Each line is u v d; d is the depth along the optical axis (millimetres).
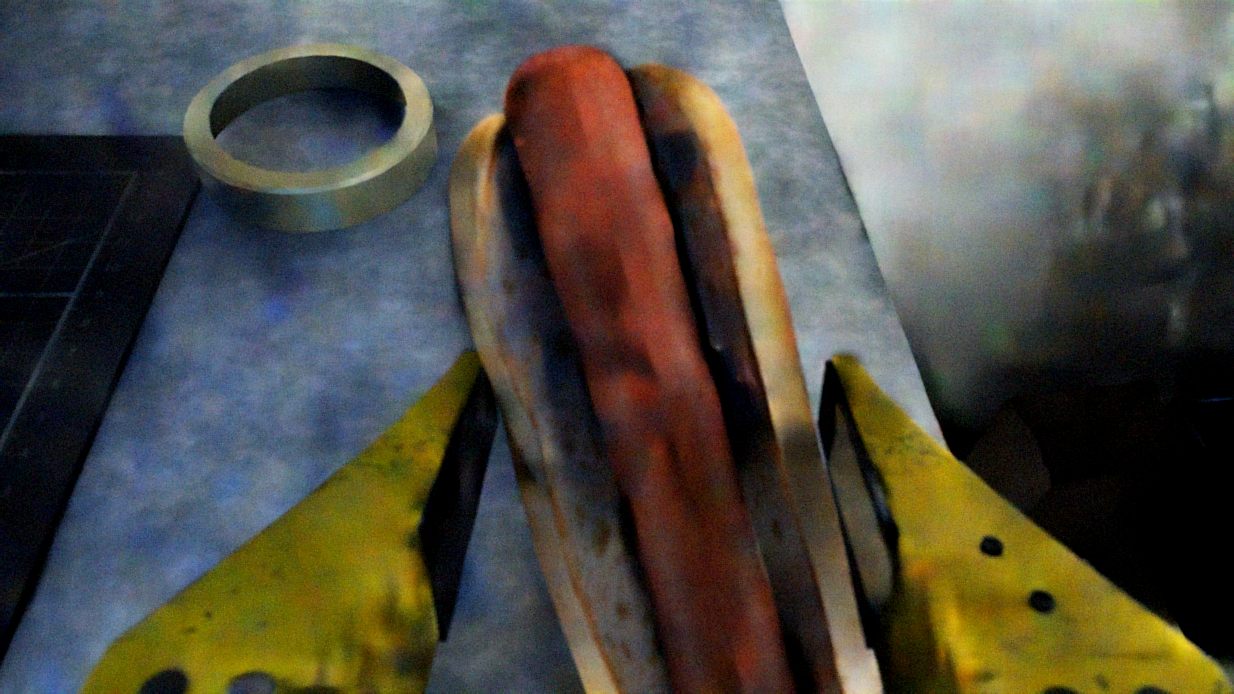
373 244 250
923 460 113
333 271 243
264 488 200
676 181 125
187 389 216
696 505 123
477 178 120
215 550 190
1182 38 719
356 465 113
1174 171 844
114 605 181
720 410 129
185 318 230
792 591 134
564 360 135
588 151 114
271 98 287
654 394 121
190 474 201
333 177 241
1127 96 763
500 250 125
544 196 118
